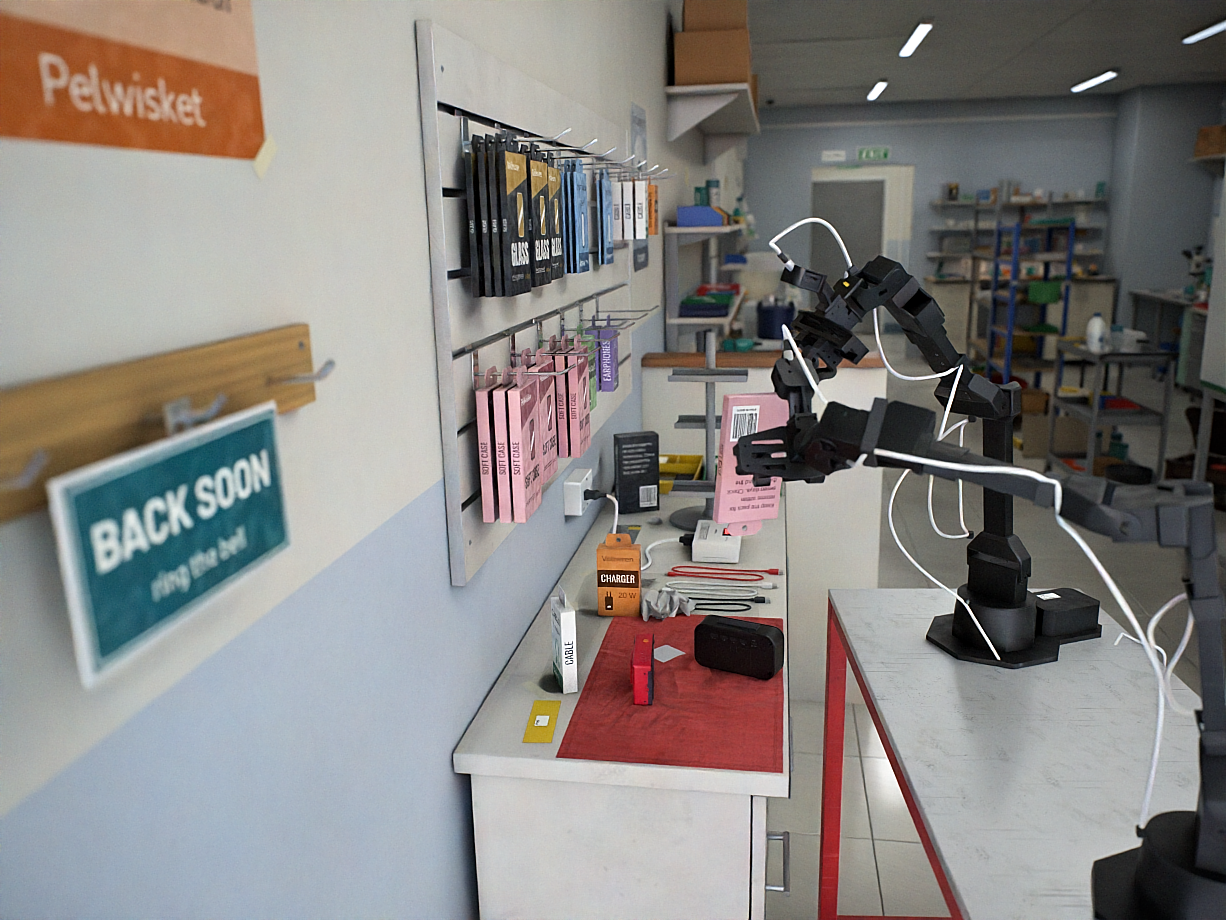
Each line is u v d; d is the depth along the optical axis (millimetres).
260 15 797
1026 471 942
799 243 10873
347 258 967
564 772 1278
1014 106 10190
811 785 2755
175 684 700
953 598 1814
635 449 2313
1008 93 9865
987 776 1237
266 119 810
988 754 1288
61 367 583
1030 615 1567
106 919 631
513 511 1318
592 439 2271
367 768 1037
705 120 4571
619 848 1303
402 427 1117
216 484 672
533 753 1295
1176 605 3948
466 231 1273
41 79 562
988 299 7820
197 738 728
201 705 733
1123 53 7491
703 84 3523
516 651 1605
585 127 2029
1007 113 10217
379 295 1046
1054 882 1038
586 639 1645
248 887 803
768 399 1308
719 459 1322
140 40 648
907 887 2327
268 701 830
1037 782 1222
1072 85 9340
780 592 1833
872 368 2949
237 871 786
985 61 7757
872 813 2619
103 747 626
